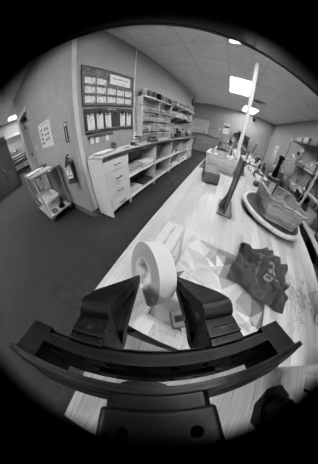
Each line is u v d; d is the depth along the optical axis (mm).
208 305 63
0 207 1875
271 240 478
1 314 499
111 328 57
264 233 507
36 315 709
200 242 438
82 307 55
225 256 402
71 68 392
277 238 492
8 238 1247
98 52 423
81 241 1461
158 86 1571
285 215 487
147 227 474
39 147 1301
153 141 1931
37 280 971
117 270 344
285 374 171
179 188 712
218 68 1027
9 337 395
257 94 1485
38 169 1325
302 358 122
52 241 1391
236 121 4043
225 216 556
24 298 770
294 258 407
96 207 1779
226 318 58
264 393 141
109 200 1595
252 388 176
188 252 405
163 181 2792
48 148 1223
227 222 534
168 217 523
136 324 248
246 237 478
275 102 1410
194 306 74
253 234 495
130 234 1621
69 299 943
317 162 1042
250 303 286
